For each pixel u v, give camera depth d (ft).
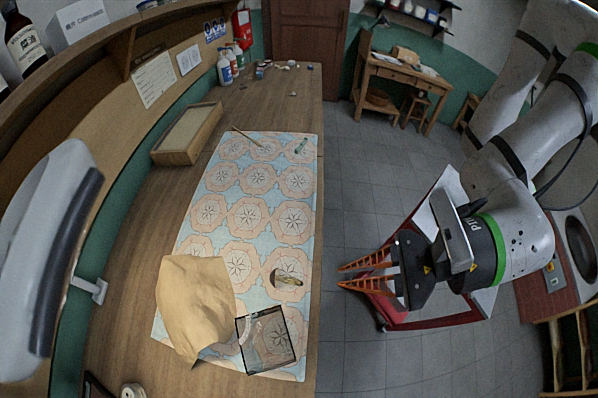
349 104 7.773
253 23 5.518
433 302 3.435
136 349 0.775
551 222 2.080
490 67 4.493
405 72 4.893
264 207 1.380
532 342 2.128
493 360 2.348
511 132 0.537
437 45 4.930
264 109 2.138
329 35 5.489
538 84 2.573
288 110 2.120
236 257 1.173
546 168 2.963
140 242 1.187
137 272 1.057
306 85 2.552
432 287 0.625
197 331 0.701
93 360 0.624
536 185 3.536
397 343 3.056
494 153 0.628
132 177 1.381
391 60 5.149
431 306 3.392
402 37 5.196
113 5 0.568
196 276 0.972
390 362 2.864
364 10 4.736
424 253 0.725
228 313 0.944
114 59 0.798
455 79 5.759
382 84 7.094
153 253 1.150
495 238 0.468
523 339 2.314
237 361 0.844
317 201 1.420
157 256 1.141
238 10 2.765
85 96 0.655
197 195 1.435
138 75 1.126
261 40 6.120
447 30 4.036
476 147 1.173
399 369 2.763
